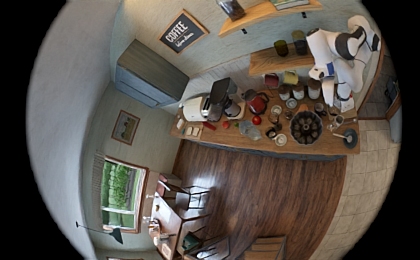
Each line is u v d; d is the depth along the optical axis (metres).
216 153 2.332
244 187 1.670
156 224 1.467
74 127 0.680
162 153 2.764
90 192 1.183
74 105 0.567
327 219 0.585
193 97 1.720
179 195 1.886
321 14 0.240
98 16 0.258
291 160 1.383
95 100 1.310
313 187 0.995
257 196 1.468
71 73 0.332
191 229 1.828
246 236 1.195
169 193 2.361
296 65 0.472
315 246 0.413
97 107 1.595
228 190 1.818
